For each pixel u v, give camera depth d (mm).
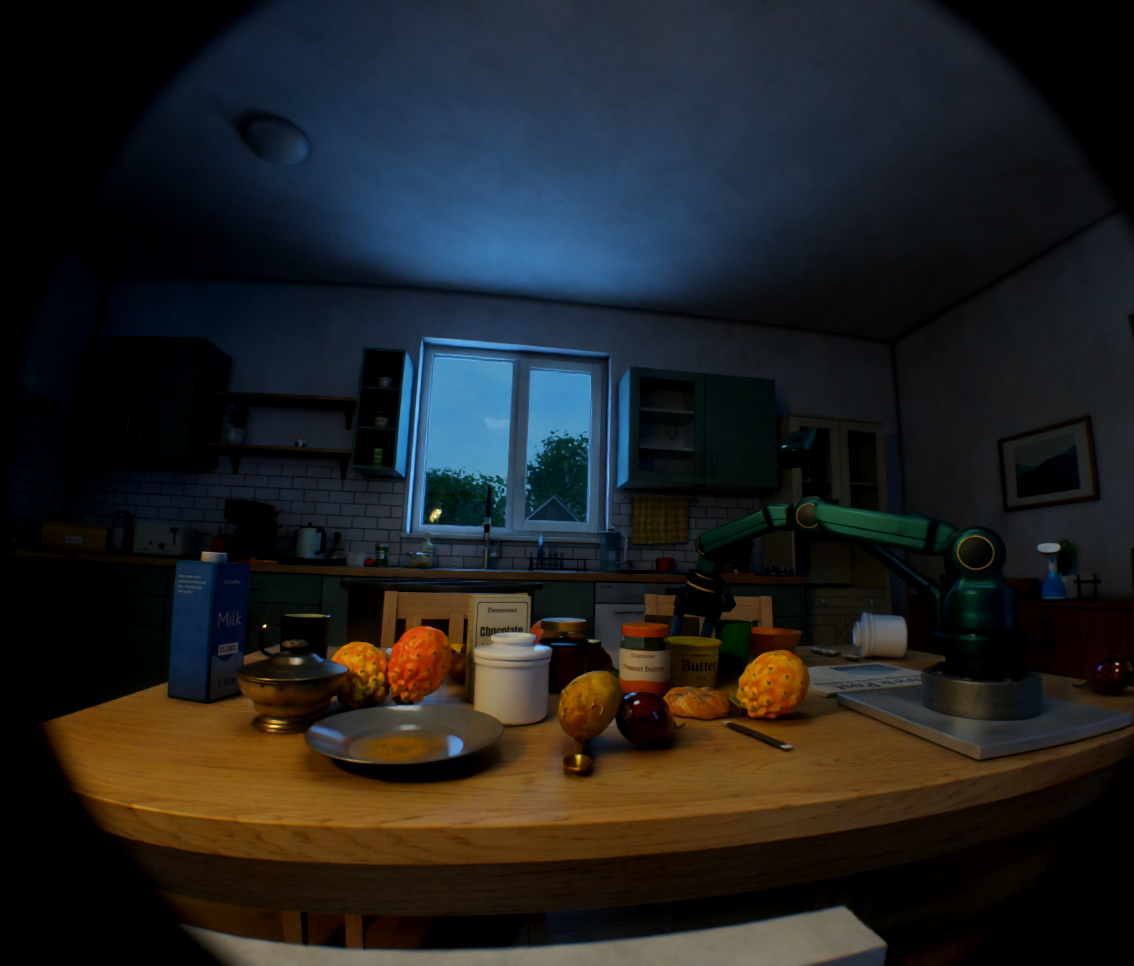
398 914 401
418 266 3142
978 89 1683
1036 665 2275
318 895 392
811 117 1953
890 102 1830
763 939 109
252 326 3187
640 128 2070
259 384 3149
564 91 1889
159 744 465
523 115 2008
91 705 2213
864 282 3175
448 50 1694
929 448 3593
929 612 3006
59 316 2624
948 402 3426
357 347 3288
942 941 569
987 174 2137
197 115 1856
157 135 1915
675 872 445
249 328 3181
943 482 3452
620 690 548
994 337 3044
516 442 3508
